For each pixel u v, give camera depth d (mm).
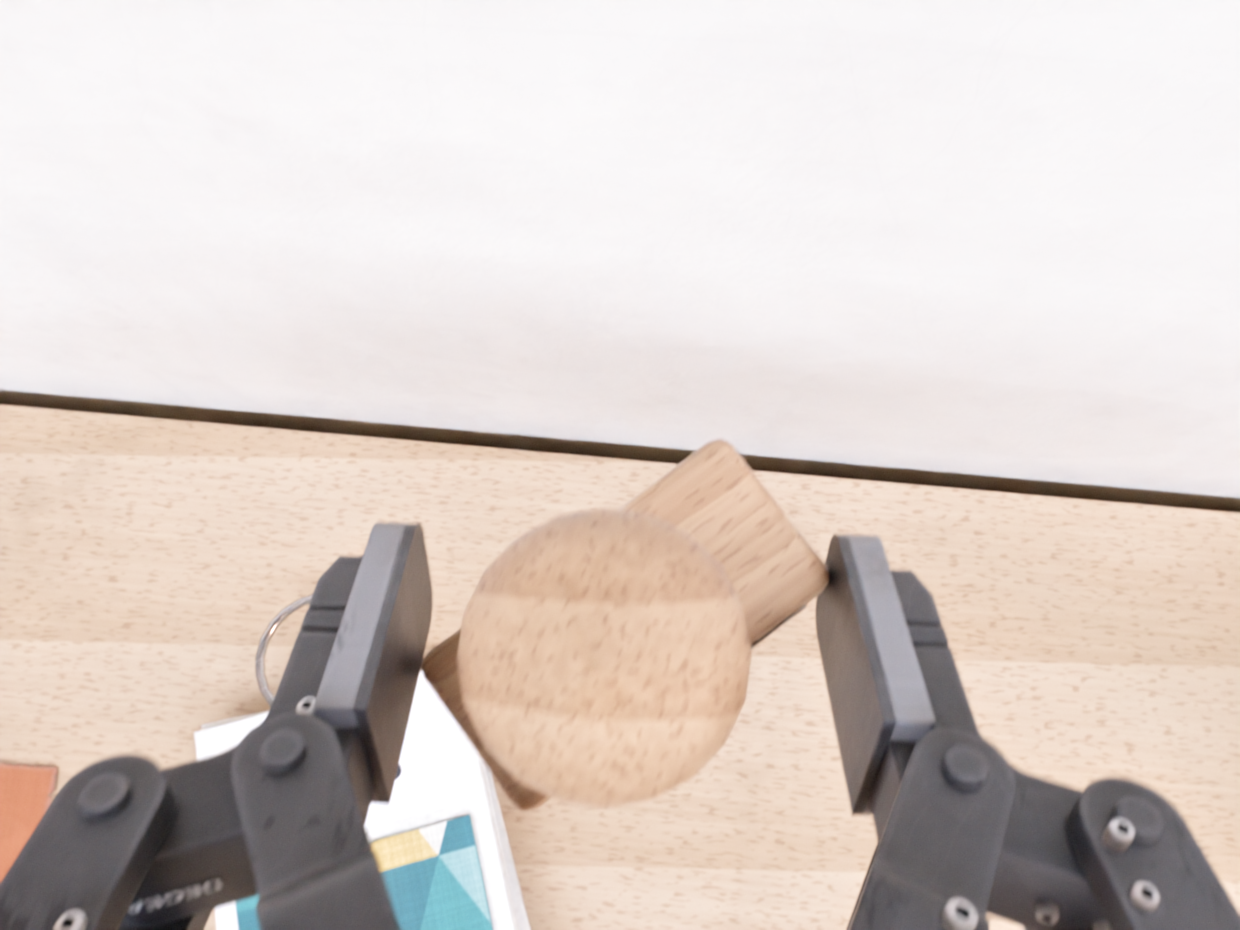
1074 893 107
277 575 319
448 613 316
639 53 151
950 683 126
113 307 269
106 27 157
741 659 91
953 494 330
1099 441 301
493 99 166
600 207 196
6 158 198
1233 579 322
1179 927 96
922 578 321
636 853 295
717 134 169
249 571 320
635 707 85
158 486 328
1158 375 250
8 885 96
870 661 123
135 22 155
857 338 245
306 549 322
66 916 92
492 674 88
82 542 322
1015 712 308
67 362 317
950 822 104
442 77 161
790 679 311
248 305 259
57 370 326
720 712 89
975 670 312
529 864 294
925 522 327
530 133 174
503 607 89
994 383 265
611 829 297
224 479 329
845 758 134
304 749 108
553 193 192
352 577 138
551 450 364
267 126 179
